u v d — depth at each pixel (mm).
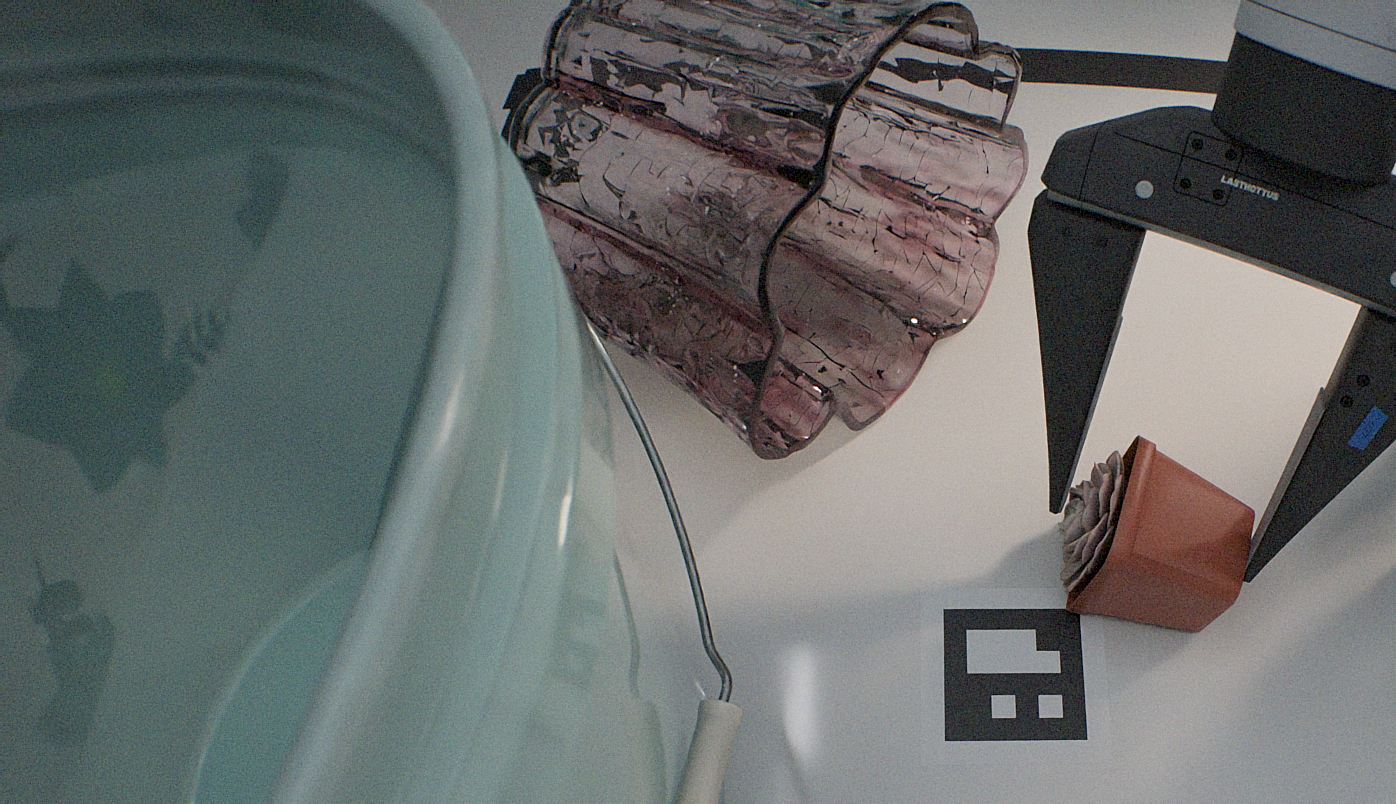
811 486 430
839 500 427
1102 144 274
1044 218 300
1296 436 441
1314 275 277
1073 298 316
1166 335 462
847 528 422
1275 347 460
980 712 391
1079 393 341
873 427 441
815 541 420
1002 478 431
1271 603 409
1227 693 394
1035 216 301
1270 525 352
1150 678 397
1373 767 382
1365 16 211
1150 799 378
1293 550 418
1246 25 236
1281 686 395
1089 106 528
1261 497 428
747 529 422
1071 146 279
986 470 433
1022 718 390
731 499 428
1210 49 554
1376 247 264
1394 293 271
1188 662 399
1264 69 236
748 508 426
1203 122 262
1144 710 392
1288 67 230
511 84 548
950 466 434
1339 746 386
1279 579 413
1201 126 260
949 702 393
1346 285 275
